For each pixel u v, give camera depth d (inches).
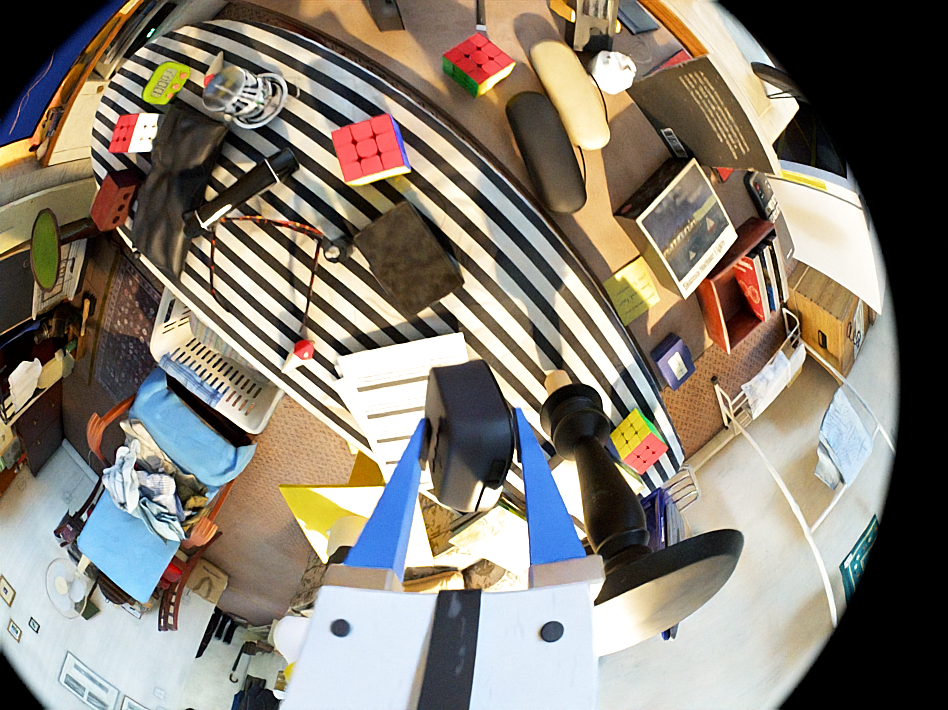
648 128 11.02
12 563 32.06
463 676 2.36
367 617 3.24
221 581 92.02
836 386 24.32
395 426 17.95
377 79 10.39
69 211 29.51
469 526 20.62
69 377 61.94
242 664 116.06
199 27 7.45
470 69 9.73
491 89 11.66
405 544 5.21
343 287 15.14
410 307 14.15
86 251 39.73
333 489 31.04
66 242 28.00
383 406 17.46
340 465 62.29
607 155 12.44
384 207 13.24
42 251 23.74
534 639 2.61
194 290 15.64
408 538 5.40
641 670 33.01
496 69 9.58
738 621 24.13
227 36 8.31
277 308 15.84
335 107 11.03
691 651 28.04
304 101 10.86
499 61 9.33
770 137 7.41
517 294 14.55
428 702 2.15
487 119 12.55
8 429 39.21
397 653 2.80
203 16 19.20
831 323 21.26
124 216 13.07
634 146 11.81
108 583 54.29
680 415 50.58
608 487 8.83
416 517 31.86
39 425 54.93
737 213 11.78
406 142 11.75
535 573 3.83
